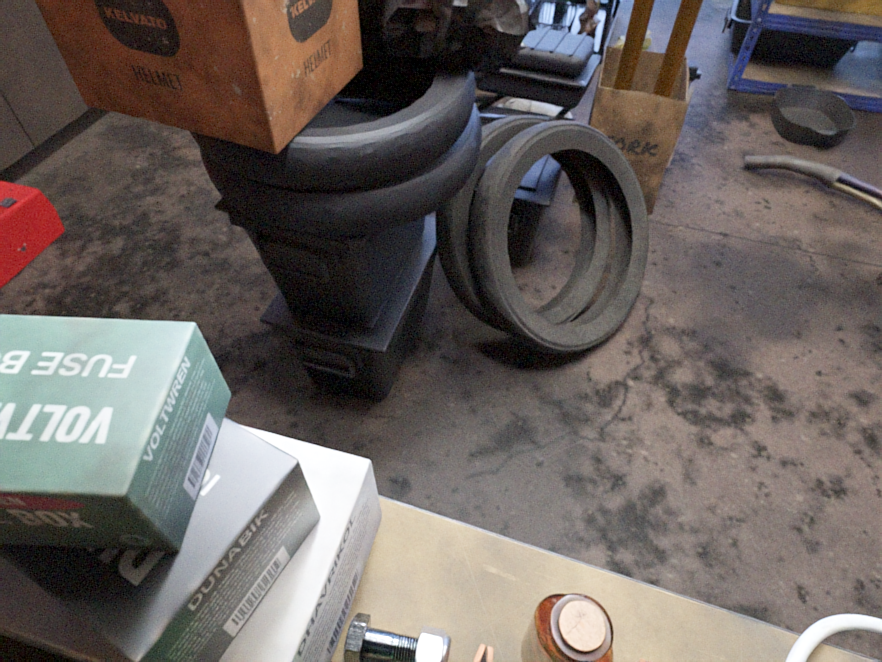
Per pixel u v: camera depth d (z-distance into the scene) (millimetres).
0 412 194
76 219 1868
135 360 208
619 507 1245
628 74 1574
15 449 185
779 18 2166
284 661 244
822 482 1282
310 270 1082
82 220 1864
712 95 2380
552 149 1352
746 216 1877
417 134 854
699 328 1570
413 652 296
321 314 1207
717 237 1811
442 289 1665
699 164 2065
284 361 1498
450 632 318
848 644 1075
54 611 255
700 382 1456
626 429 1369
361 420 1384
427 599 329
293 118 798
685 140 2164
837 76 2360
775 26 2188
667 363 1494
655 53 1766
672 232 1826
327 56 832
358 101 1229
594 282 1571
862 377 1465
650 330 1566
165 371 205
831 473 1296
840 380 1460
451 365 1490
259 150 823
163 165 2061
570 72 1620
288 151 815
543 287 1670
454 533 354
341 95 1201
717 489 1272
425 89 1102
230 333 1559
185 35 697
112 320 221
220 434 245
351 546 299
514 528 1216
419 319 1532
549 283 1681
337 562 279
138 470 183
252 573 240
